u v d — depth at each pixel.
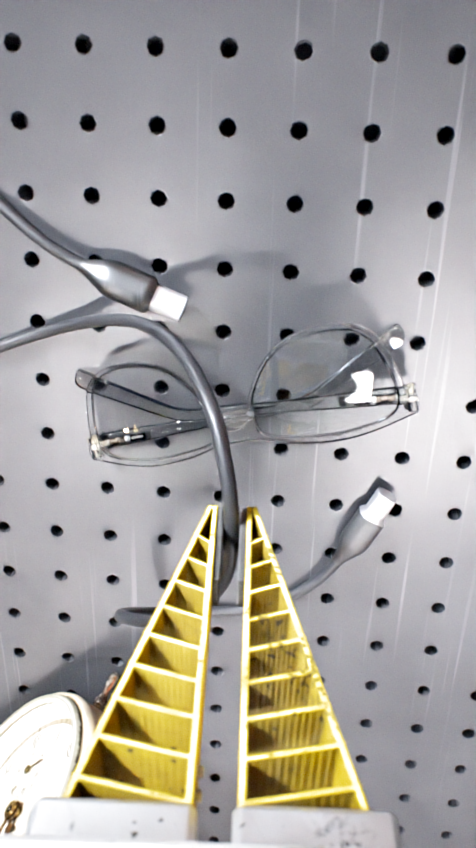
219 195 0.268
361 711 0.364
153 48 0.260
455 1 0.235
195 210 0.271
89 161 0.267
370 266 0.273
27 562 0.346
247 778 0.157
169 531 0.331
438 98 0.247
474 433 0.296
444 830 0.393
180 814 0.141
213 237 0.274
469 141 0.252
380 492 0.304
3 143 0.268
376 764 0.378
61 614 0.362
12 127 0.265
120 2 0.245
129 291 0.272
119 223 0.276
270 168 0.262
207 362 0.295
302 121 0.255
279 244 0.273
